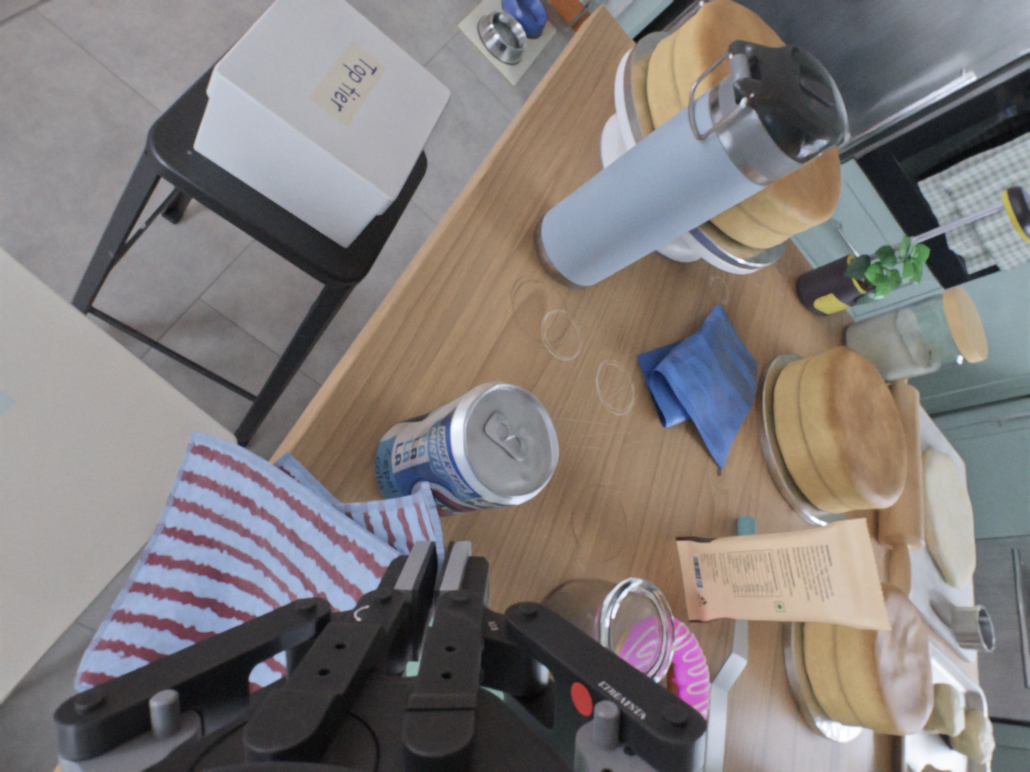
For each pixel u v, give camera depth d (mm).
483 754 104
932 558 897
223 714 128
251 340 1262
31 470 368
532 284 533
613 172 464
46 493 370
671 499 572
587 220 484
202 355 1193
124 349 418
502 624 153
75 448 385
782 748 576
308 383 1314
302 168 622
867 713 572
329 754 101
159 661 126
